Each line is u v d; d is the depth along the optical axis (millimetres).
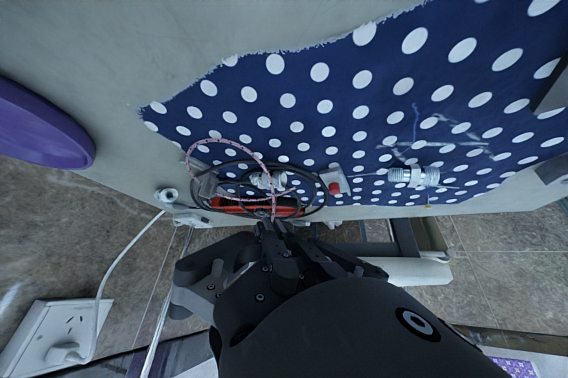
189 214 315
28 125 137
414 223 464
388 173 171
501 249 1066
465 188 191
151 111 126
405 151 147
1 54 99
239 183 192
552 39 79
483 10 72
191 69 100
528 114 111
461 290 1038
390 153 150
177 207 268
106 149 169
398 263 299
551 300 911
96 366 309
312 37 83
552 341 845
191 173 177
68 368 283
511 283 986
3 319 238
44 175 285
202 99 115
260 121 128
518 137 127
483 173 166
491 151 141
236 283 76
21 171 265
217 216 329
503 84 96
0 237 243
